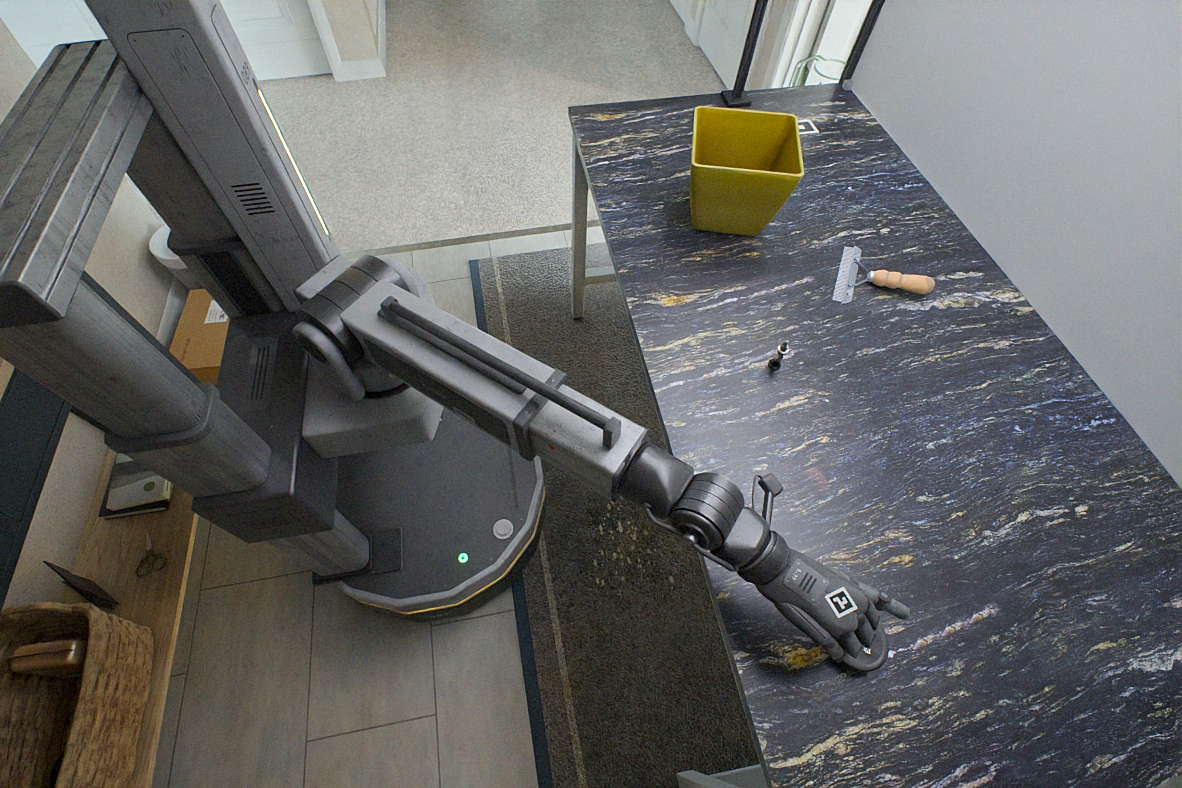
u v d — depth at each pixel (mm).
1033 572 715
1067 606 692
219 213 802
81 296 501
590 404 661
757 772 1044
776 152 1056
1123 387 838
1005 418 843
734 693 1304
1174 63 708
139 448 649
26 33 2392
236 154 715
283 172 756
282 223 816
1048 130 895
